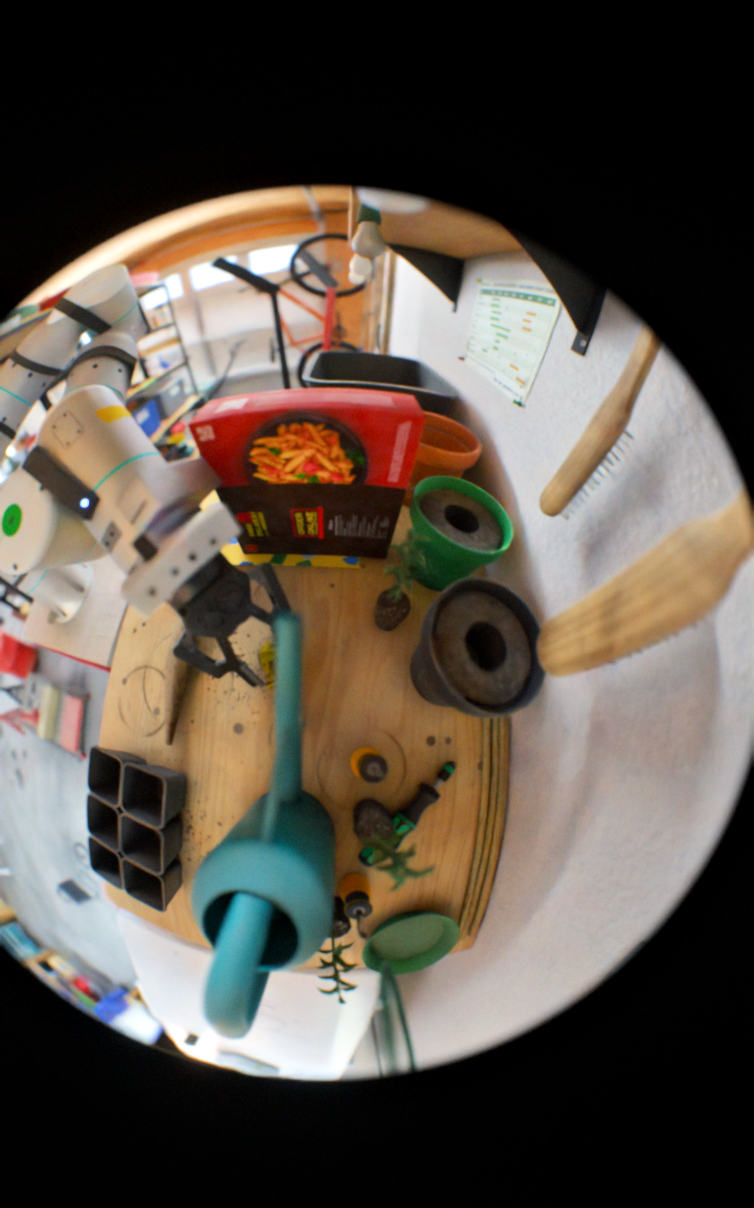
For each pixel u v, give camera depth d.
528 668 0.204
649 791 0.059
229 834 0.146
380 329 0.745
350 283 0.840
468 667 0.200
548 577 0.220
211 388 1.756
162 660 0.315
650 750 0.072
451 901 0.190
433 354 0.395
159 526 0.166
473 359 0.248
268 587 0.266
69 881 0.579
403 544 0.194
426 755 0.268
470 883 0.193
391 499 0.253
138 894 0.153
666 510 0.057
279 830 0.146
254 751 0.275
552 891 0.102
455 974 0.126
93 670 1.231
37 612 0.426
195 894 0.100
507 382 0.197
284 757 0.153
